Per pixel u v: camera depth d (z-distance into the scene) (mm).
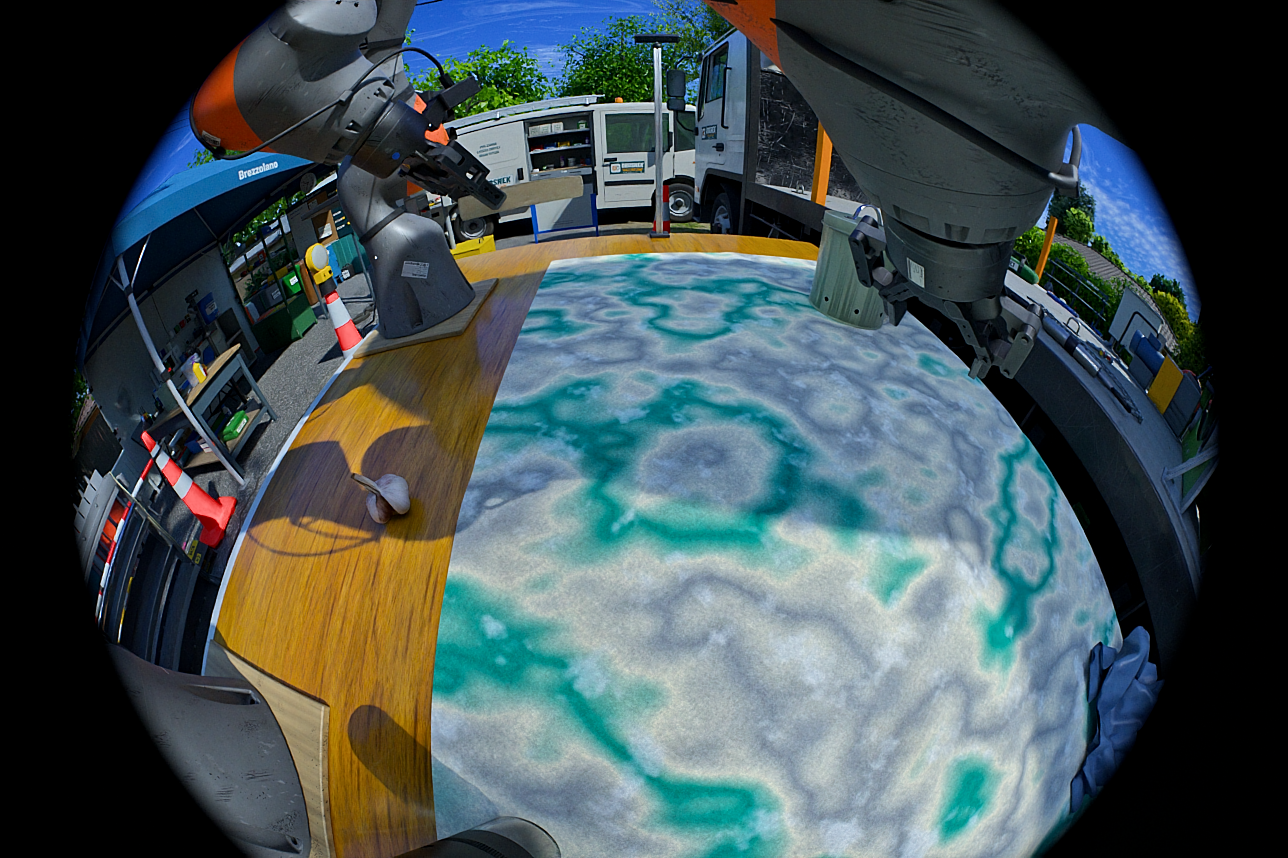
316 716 153
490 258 960
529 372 488
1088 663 112
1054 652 152
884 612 243
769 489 339
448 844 74
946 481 333
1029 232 3035
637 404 432
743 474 353
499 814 140
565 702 212
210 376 1072
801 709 198
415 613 254
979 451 362
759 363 492
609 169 3961
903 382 471
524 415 424
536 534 309
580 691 218
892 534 295
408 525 318
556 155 4075
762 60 1187
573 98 3142
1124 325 558
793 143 1522
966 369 509
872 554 283
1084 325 878
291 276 3270
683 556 296
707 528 313
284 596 237
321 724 150
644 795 161
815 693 206
